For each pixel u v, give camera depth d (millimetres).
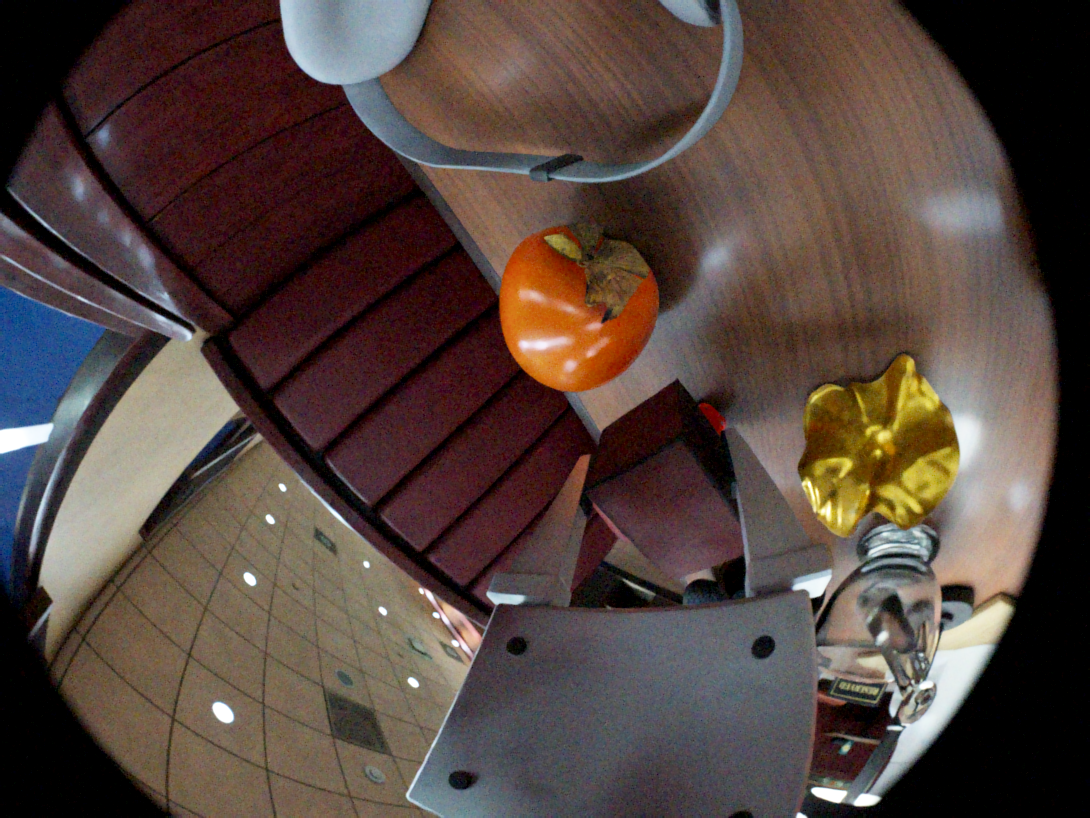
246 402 507
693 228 126
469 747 54
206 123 122
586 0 70
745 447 116
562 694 62
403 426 671
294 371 591
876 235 63
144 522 929
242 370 532
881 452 86
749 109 72
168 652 773
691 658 56
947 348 52
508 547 814
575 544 127
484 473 759
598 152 129
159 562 1286
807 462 115
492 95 136
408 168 224
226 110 128
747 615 58
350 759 1190
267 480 4985
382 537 641
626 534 140
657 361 198
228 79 102
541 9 83
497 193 190
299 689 1577
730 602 64
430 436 698
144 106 57
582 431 884
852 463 94
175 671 707
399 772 1355
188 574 1531
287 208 346
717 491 113
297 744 997
